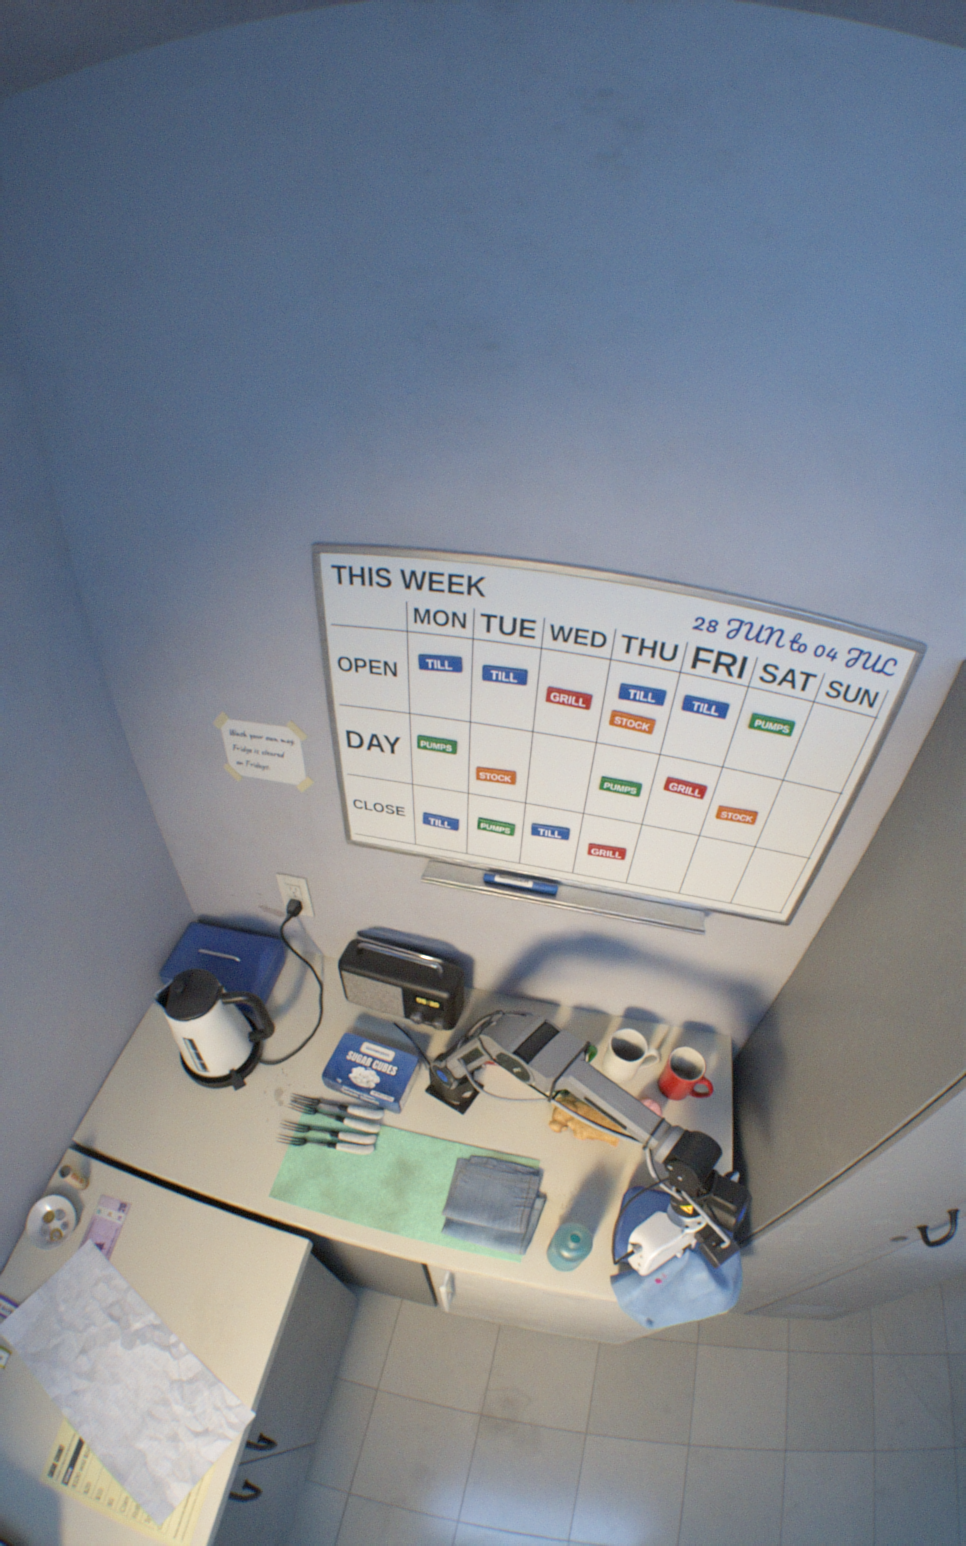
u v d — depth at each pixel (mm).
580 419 592
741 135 352
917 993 696
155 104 363
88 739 956
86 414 635
